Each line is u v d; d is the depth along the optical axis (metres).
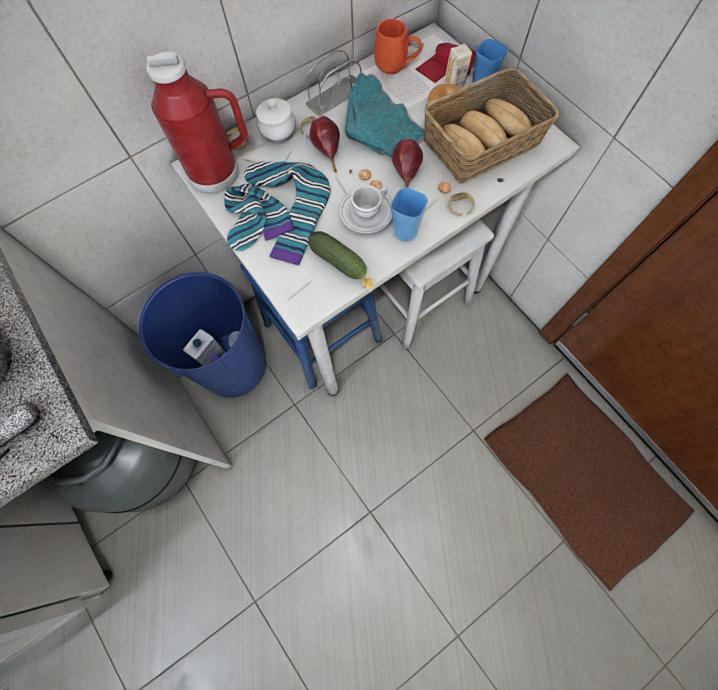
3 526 0.707
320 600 1.387
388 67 1.096
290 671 1.321
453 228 0.970
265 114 0.990
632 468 1.508
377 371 1.643
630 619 1.358
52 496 1.345
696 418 1.265
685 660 1.316
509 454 1.529
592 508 1.467
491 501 1.484
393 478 1.514
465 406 1.596
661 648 1.328
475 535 1.448
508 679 1.308
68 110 0.823
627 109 0.919
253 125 1.076
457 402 1.601
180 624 1.365
